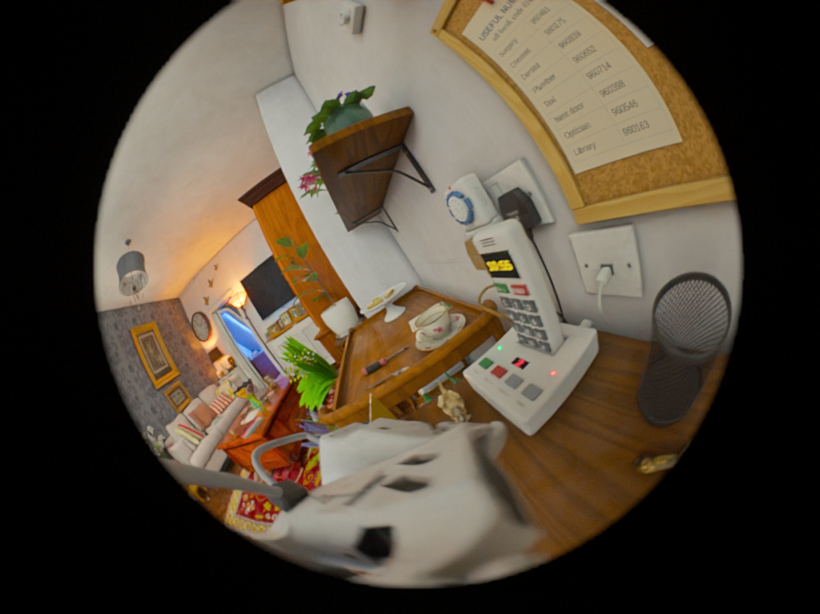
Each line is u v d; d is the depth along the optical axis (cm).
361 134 29.1
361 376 50.1
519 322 20.2
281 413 111.8
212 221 168.9
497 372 19.4
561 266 23.8
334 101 27.4
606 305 18.5
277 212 125.1
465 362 112.3
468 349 38.8
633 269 12.5
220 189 141.6
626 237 12.2
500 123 19.0
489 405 19.7
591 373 14.2
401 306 96.0
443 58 16.9
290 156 93.6
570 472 6.4
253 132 117.1
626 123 6.5
